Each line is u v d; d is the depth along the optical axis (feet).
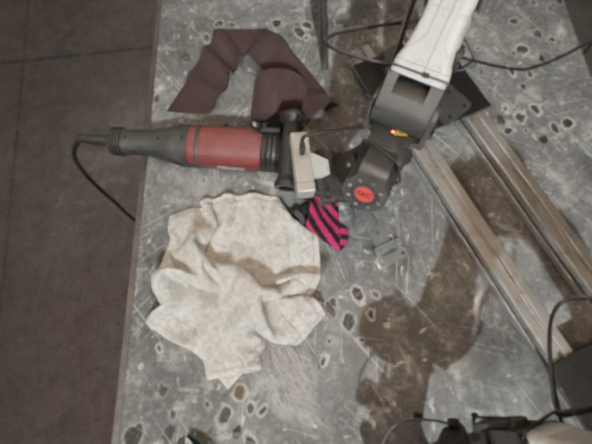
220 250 2.404
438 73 1.498
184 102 2.780
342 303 2.318
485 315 2.299
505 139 2.705
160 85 2.845
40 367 4.662
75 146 2.620
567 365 2.062
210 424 2.098
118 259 5.112
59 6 6.579
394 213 2.515
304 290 2.312
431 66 1.497
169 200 2.538
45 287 4.984
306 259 2.388
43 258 5.112
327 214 2.481
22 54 6.235
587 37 6.405
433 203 2.540
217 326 2.205
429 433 2.089
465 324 2.281
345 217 2.504
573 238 2.320
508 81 2.871
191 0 3.125
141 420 2.103
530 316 2.165
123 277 5.031
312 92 2.710
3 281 5.008
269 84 2.424
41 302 4.920
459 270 2.390
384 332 2.263
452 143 2.692
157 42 3.106
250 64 2.914
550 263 2.408
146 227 2.474
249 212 2.455
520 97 2.823
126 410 2.119
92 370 4.652
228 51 2.873
